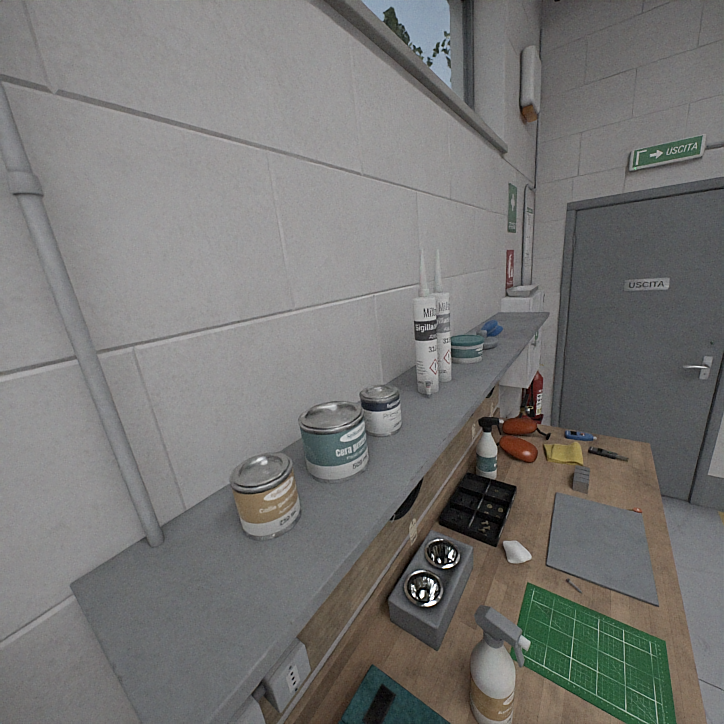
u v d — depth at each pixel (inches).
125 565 13.81
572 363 94.09
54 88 11.61
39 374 12.00
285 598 11.68
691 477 85.33
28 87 11.11
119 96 13.12
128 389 14.43
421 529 41.64
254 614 11.22
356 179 25.90
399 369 34.59
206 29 15.60
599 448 56.61
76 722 13.84
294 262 21.55
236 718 18.64
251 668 9.63
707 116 65.42
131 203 13.85
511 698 23.42
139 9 13.35
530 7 66.27
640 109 70.74
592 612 31.85
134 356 14.56
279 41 18.98
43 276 11.84
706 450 81.37
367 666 29.61
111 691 14.88
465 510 46.28
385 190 29.35
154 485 15.70
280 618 11.00
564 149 80.57
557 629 30.76
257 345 19.80
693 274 73.77
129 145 13.58
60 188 11.98
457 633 31.49
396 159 30.39
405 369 35.69
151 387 15.21
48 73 11.46
